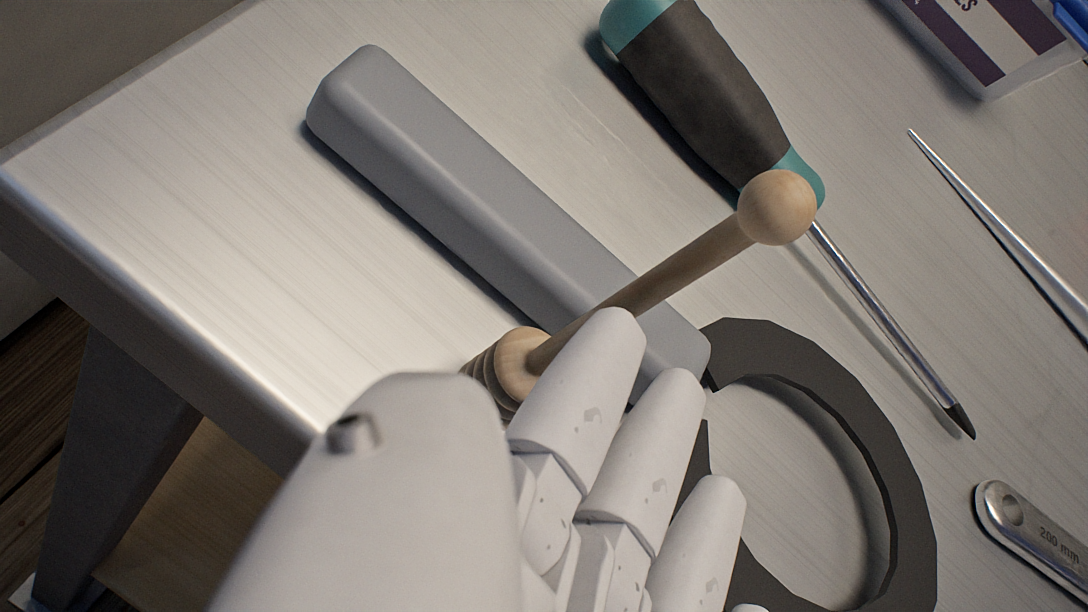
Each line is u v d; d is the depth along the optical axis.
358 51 0.210
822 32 0.387
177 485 0.687
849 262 0.302
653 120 0.295
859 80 0.388
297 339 0.193
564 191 0.258
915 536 0.263
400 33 0.247
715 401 0.257
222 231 0.194
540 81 0.272
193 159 0.197
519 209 0.216
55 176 0.179
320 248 0.206
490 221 0.210
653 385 0.137
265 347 0.189
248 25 0.220
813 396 0.266
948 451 0.312
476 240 0.214
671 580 0.128
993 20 0.408
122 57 0.593
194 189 0.194
